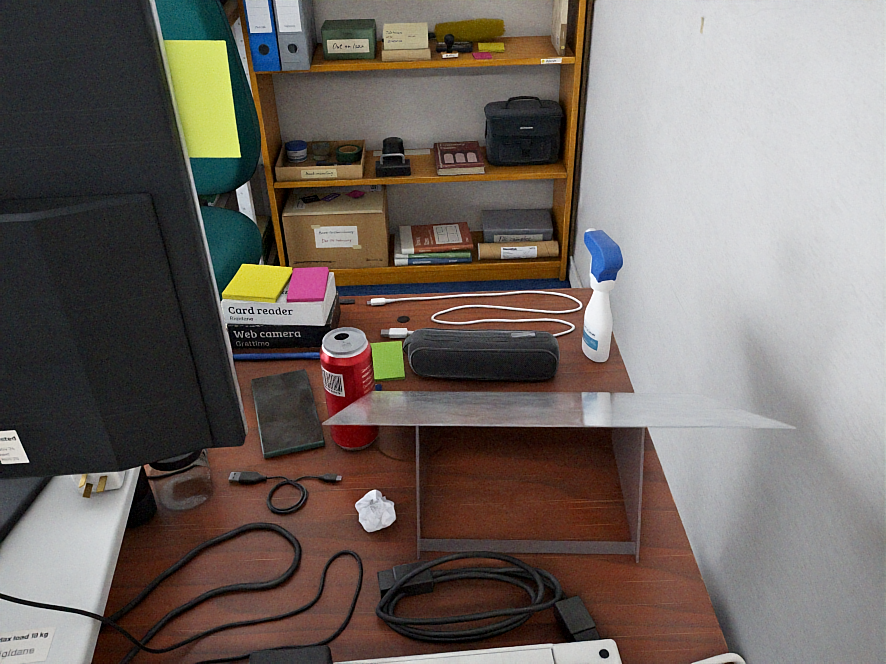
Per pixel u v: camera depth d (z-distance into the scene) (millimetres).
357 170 2462
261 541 827
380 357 1079
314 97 2577
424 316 1170
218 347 580
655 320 1711
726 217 1280
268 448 929
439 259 2652
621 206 1977
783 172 1069
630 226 1895
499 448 934
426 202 2801
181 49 480
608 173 2106
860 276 887
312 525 843
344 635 733
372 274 2686
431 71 2540
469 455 926
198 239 532
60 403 566
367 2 2415
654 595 761
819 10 956
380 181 2475
